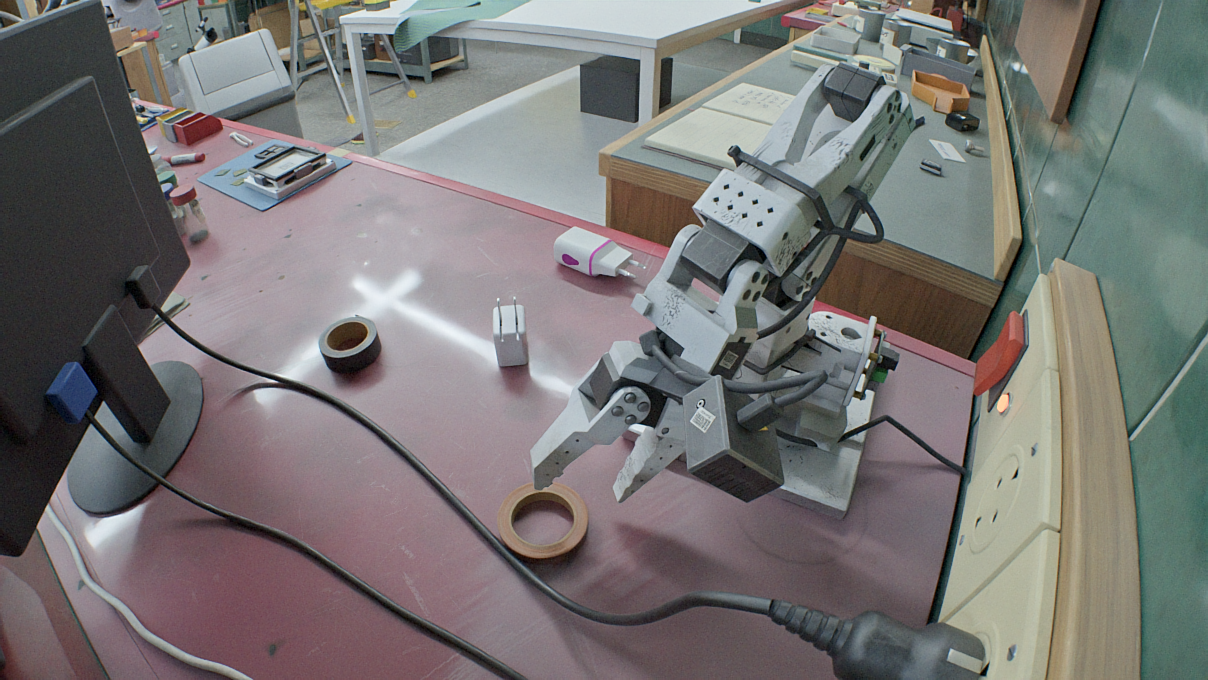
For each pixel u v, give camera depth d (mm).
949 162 685
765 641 302
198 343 433
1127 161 223
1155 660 95
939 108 862
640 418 312
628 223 698
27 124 250
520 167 2064
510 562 340
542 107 2566
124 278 366
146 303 381
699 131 684
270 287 565
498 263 590
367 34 4276
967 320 515
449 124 2432
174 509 354
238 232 658
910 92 934
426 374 469
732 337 286
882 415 397
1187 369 131
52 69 277
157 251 411
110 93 346
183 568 319
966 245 520
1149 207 188
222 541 340
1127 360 179
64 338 295
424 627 306
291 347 493
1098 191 262
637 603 324
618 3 1711
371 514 367
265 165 760
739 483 243
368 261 597
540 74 3765
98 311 333
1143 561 120
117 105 357
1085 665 103
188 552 329
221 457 395
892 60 1114
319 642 294
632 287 558
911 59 1006
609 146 669
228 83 1593
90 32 309
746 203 289
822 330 376
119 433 383
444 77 3803
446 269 583
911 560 334
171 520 347
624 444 417
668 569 341
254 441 409
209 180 786
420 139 2310
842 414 397
